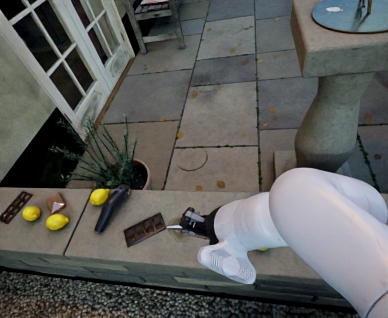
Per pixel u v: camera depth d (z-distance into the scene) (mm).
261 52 2347
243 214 307
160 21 3345
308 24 702
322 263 186
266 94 1943
